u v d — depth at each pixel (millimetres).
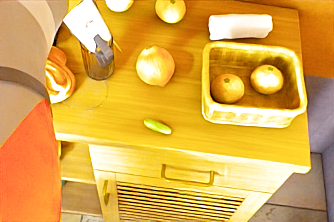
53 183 281
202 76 865
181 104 832
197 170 888
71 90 812
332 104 1356
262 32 912
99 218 1456
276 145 803
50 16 385
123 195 1082
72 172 1093
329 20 1033
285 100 855
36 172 270
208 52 817
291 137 815
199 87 858
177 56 895
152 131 795
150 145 779
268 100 853
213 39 910
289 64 860
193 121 814
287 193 1567
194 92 850
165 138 789
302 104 768
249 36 918
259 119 796
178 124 808
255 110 754
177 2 910
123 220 1295
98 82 842
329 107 1374
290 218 1518
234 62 878
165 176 865
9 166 257
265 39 944
